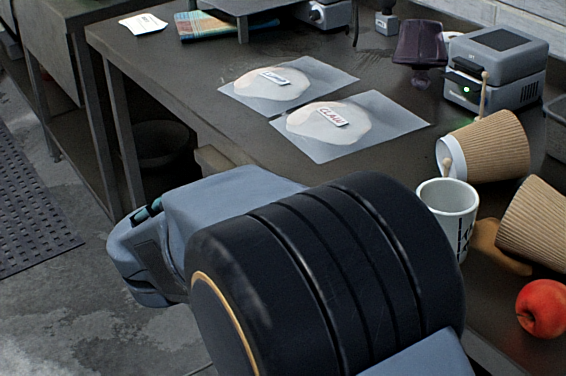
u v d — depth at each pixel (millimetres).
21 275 2144
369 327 239
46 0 1811
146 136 2400
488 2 1256
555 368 624
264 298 229
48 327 1934
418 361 245
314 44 1369
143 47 1412
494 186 904
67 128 2599
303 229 251
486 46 1035
